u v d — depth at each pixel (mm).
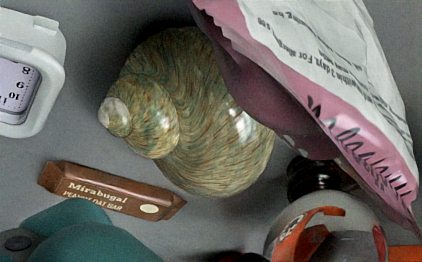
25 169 387
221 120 203
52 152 360
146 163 348
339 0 107
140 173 360
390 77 112
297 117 81
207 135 210
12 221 470
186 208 390
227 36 63
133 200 366
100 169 367
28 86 274
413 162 93
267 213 371
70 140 344
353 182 308
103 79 286
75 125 328
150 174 359
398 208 79
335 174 273
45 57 233
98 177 359
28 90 277
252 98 81
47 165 362
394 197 83
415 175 92
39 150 361
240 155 209
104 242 66
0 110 297
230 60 77
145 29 246
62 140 345
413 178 92
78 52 271
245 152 207
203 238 428
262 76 76
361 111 81
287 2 88
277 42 81
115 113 219
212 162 217
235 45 60
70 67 283
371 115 82
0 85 278
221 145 208
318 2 106
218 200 370
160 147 223
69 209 143
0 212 459
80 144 345
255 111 85
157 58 219
